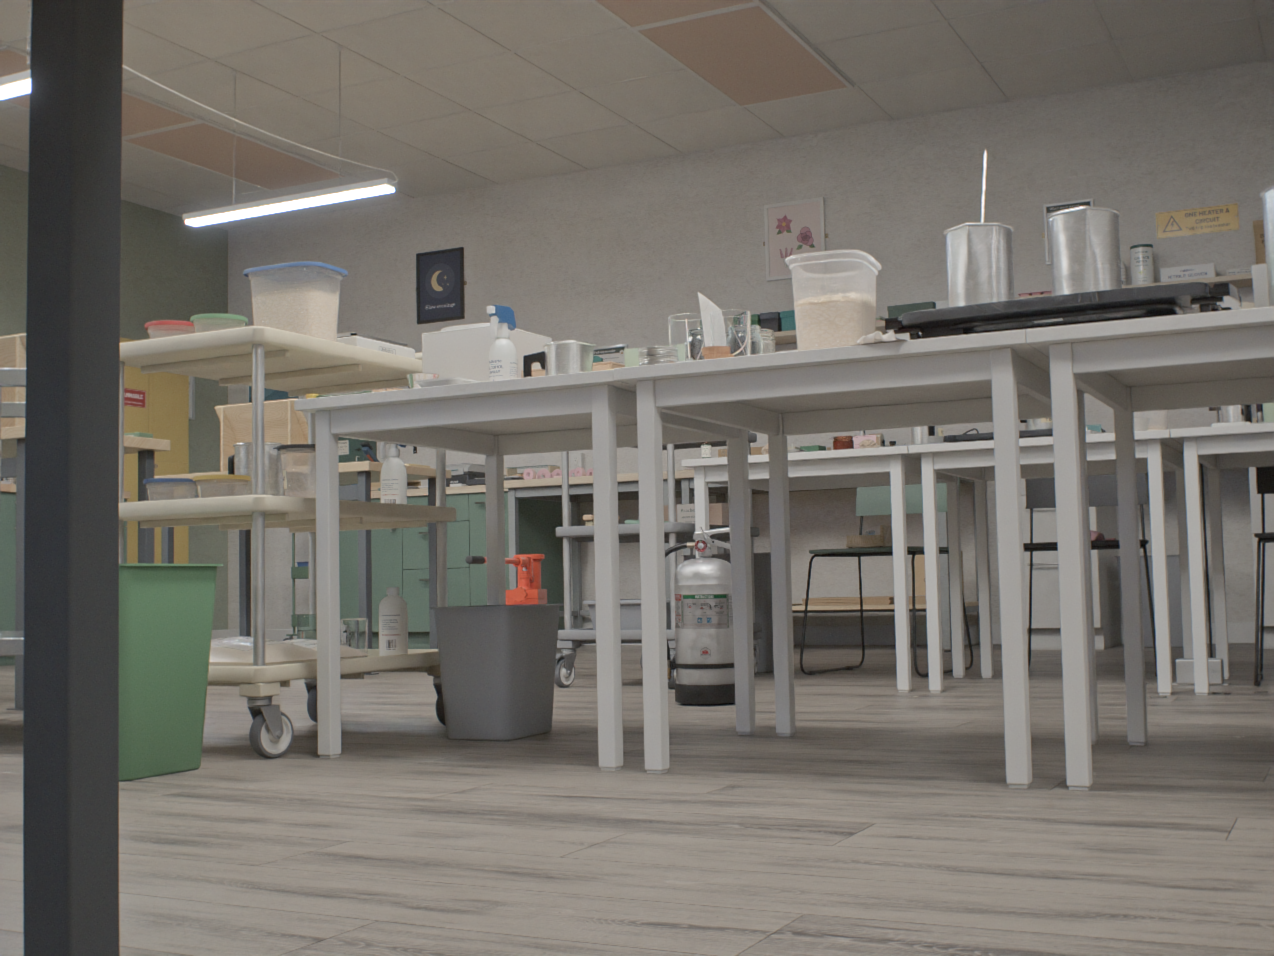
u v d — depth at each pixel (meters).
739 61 6.780
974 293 2.538
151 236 9.141
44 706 0.853
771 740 3.169
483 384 2.843
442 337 3.408
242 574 6.880
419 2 6.040
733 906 1.554
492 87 7.100
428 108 7.390
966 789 2.369
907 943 1.378
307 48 6.524
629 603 4.873
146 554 4.881
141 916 1.557
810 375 2.571
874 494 5.643
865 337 2.512
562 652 4.977
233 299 9.716
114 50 0.901
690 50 6.626
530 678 3.357
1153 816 2.057
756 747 3.042
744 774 2.620
